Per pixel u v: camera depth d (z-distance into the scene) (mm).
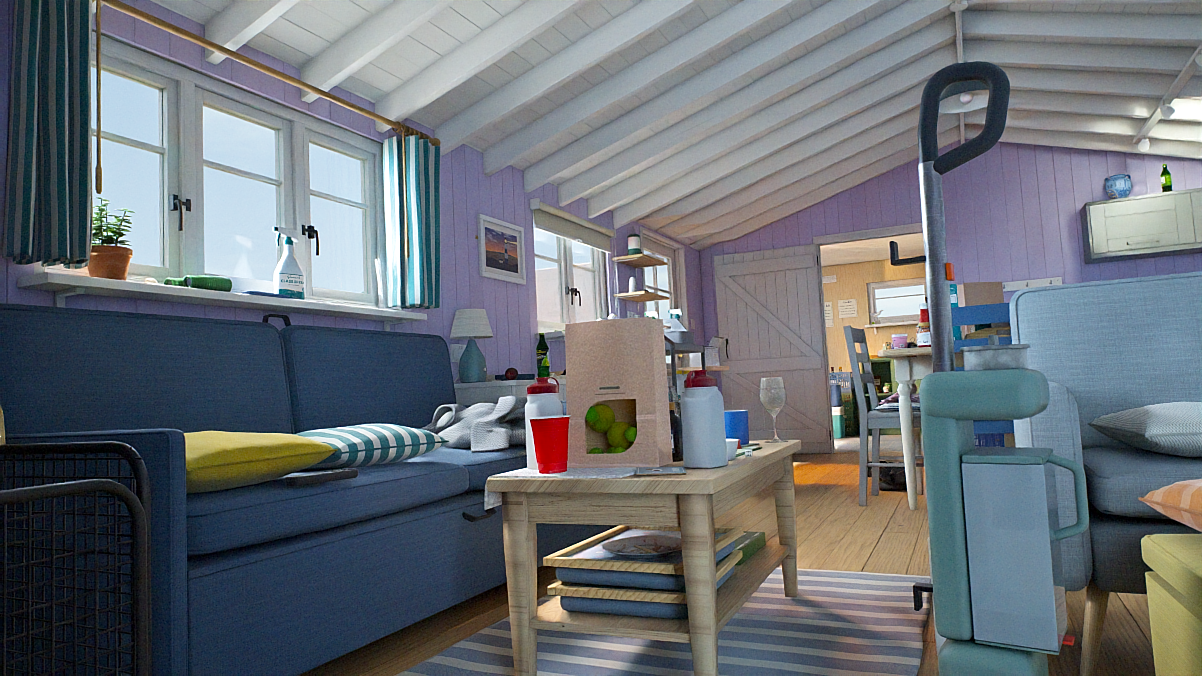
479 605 2293
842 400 8545
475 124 3504
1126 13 3767
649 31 3167
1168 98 4325
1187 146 5273
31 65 1872
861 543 2889
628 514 1515
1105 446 1905
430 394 3133
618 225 5391
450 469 2113
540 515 1598
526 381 3410
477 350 3493
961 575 1058
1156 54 4039
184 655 1355
